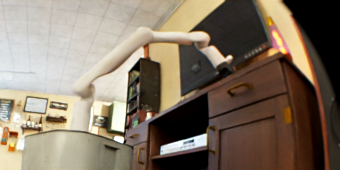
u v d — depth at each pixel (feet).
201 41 2.903
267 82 1.643
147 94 7.459
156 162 4.540
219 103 2.441
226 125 2.313
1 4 6.519
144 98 7.421
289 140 1.416
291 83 1.415
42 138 2.967
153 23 7.626
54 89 16.118
